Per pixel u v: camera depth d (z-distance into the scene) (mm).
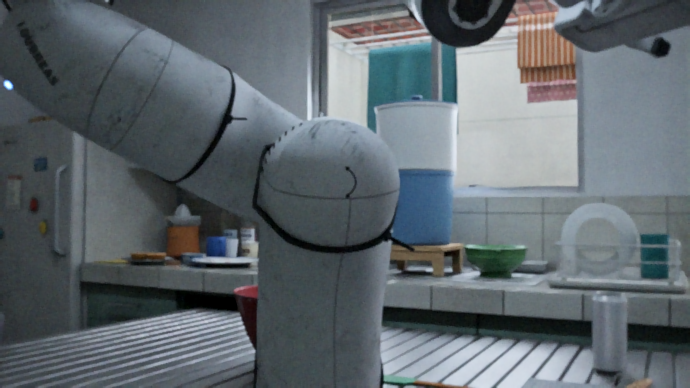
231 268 2223
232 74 539
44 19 490
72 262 2377
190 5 2980
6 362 1266
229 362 1309
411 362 1326
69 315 2368
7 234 2553
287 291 499
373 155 451
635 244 1687
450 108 2014
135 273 2253
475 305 1688
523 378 1189
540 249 2200
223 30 2883
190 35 2973
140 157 517
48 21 490
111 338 1537
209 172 543
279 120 577
